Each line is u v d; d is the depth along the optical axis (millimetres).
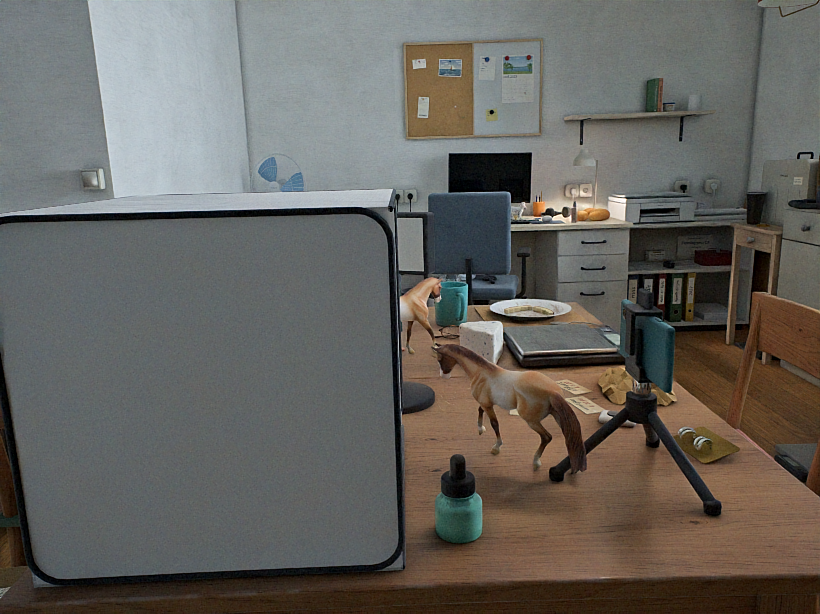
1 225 571
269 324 594
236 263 581
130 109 2527
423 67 4326
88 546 636
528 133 4422
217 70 3754
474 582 627
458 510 681
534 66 4340
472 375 866
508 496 781
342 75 4339
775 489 784
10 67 2262
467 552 673
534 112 4400
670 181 4526
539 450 827
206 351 598
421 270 1016
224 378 603
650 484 801
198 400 607
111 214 568
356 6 4253
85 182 2311
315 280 586
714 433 907
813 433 2735
